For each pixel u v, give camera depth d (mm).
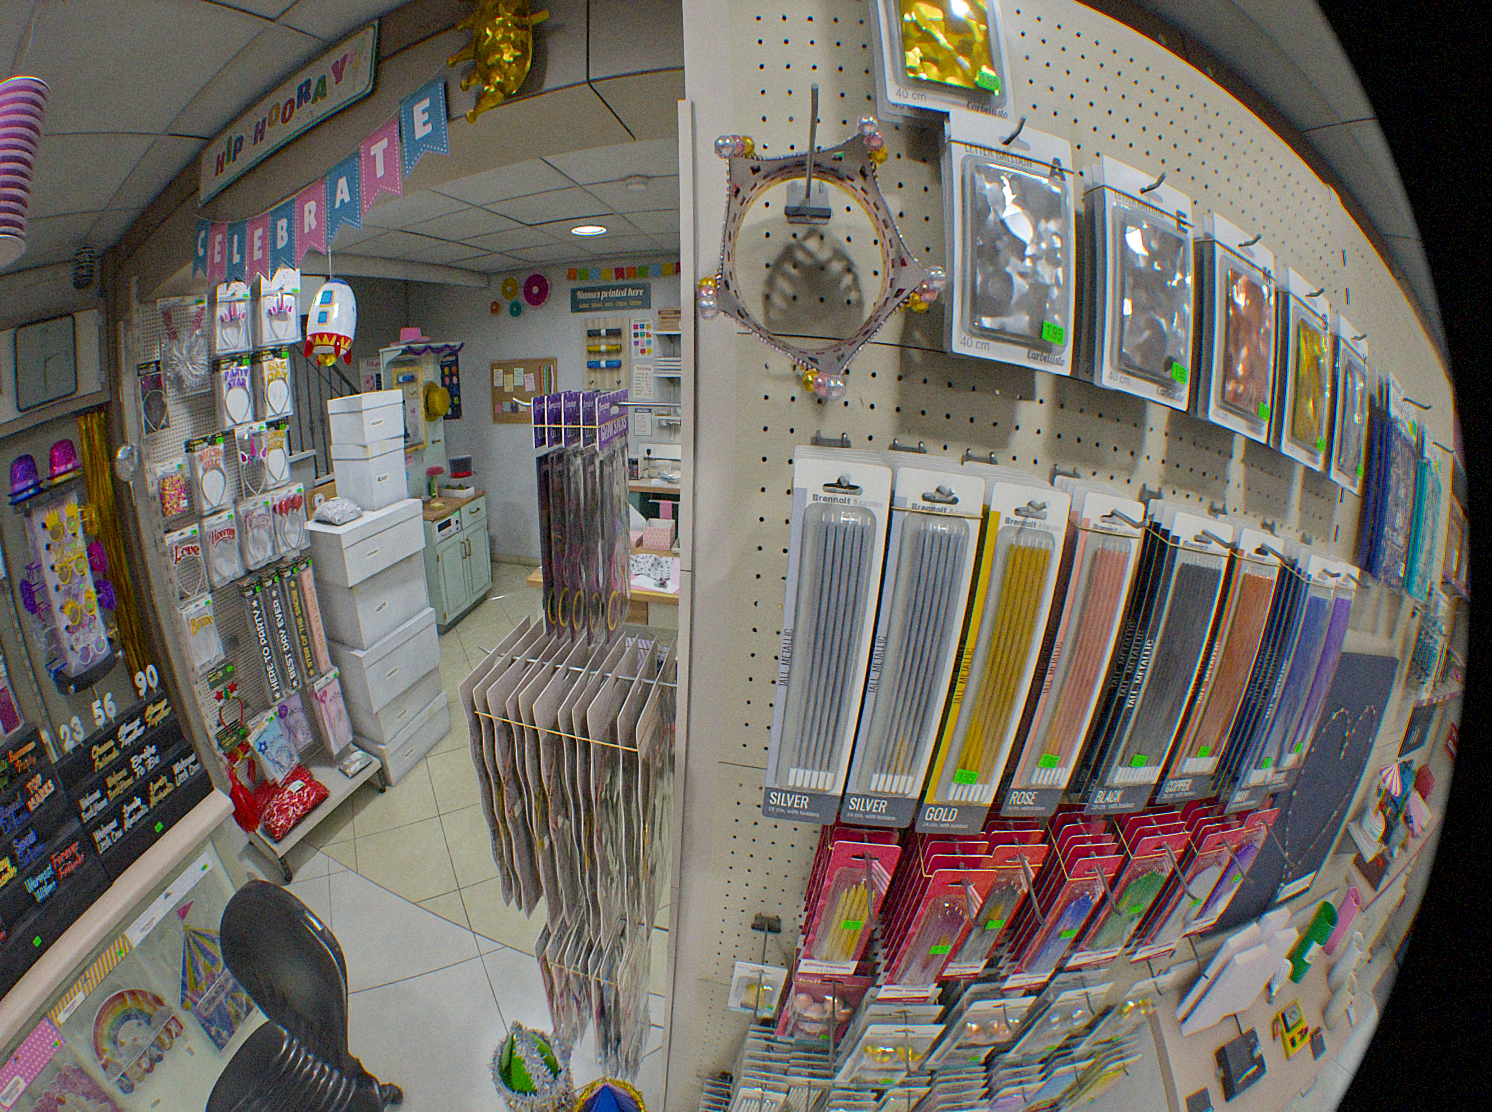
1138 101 231
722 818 613
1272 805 315
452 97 777
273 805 1889
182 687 1867
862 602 362
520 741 608
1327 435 177
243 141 907
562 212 2692
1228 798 298
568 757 587
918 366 410
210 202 1016
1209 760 307
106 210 941
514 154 1017
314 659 2200
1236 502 303
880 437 440
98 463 1433
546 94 745
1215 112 174
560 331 4498
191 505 1646
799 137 379
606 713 603
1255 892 342
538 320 4524
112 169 760
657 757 634
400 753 2532
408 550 2473
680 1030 793
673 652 688
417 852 2120
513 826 645
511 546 5293
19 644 1039
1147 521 252
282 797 1919
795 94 366
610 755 626
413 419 3739
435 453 4188
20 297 868
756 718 559
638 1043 861
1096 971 424
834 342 428
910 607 355
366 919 1762
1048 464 390
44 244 823
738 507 499
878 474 336
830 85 354
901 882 503
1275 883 316
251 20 562
